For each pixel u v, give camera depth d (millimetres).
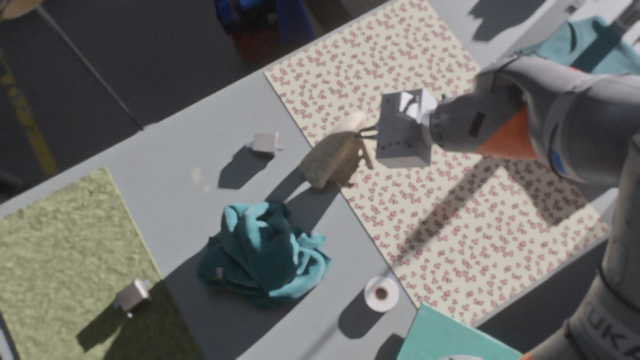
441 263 1032
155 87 2041
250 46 1946
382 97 910
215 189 1078
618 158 530
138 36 2113
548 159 611
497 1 1231
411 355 948
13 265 1020
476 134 775
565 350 503
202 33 2121
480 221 1060
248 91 1150
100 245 1034
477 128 769
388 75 1165
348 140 970
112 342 977
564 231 1055
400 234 1050
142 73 2060
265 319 996
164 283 1012
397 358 946
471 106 777
